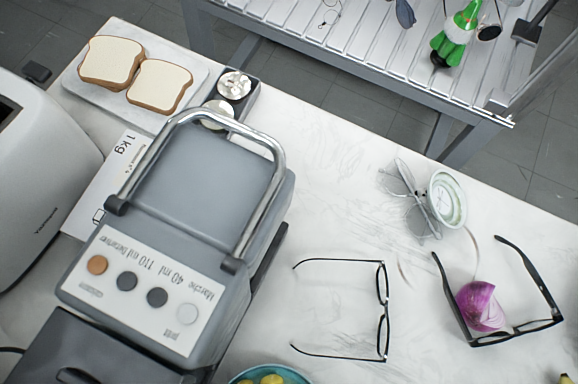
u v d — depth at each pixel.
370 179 0.689
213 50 1.243
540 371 0.595
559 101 1.850
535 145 1.756
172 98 0.695
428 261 0.644
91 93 0.703
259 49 1.844
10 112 0.508
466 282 0.636
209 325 0.352
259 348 0.582
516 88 0.925
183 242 0.376
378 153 0.708
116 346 0.356
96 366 0.349
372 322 0.605
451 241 0.659
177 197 0.391
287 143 0.704
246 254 0.376
